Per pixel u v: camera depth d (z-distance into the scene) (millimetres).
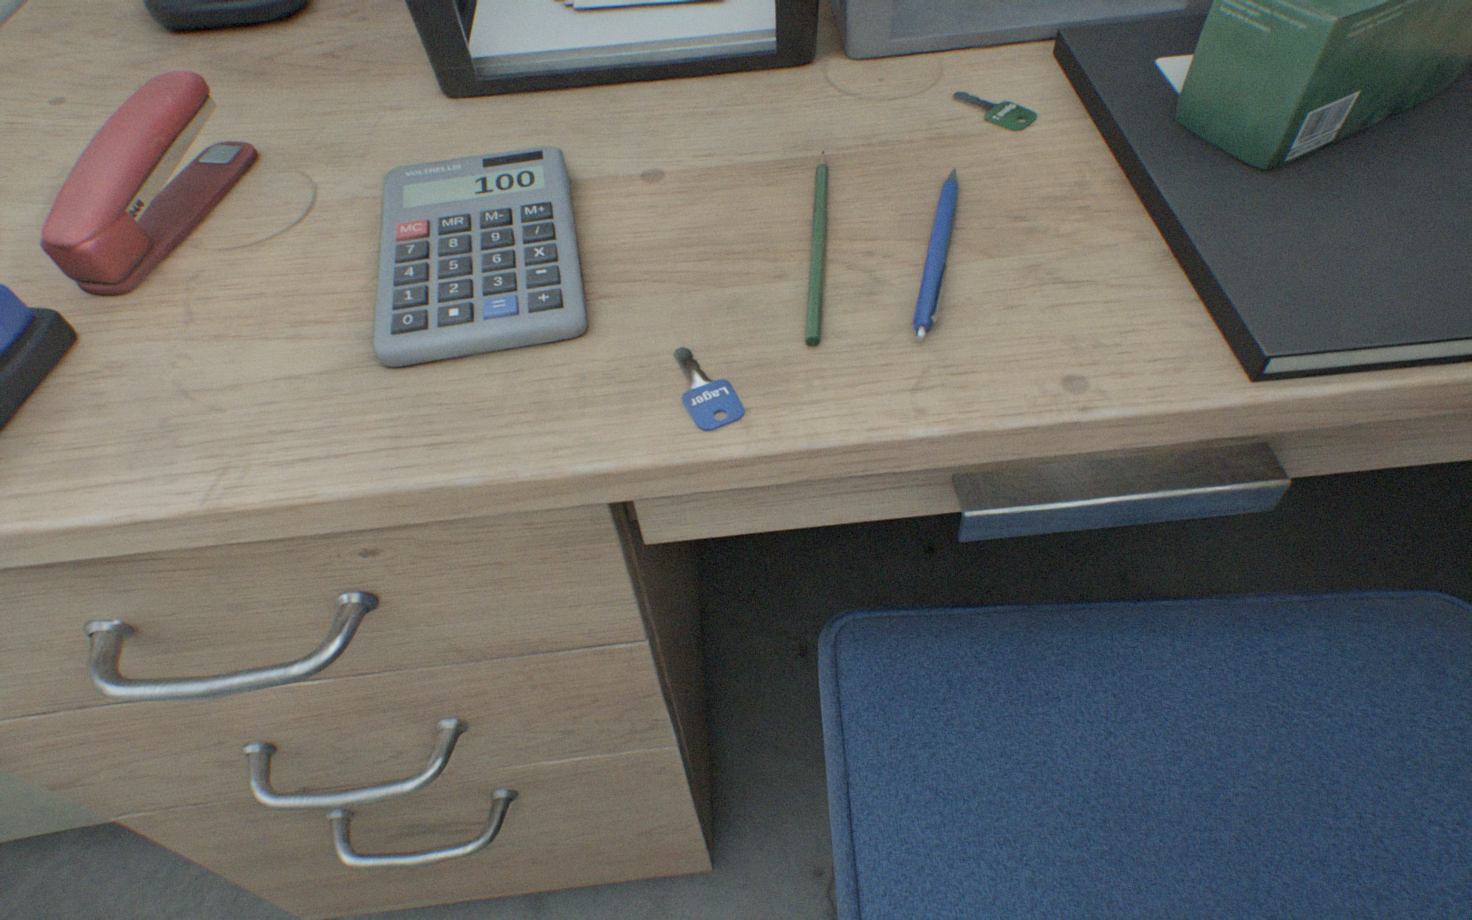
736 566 1210
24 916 988
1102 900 506
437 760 580
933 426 383
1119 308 424
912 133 531
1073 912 501
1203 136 479
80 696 523
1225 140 468
